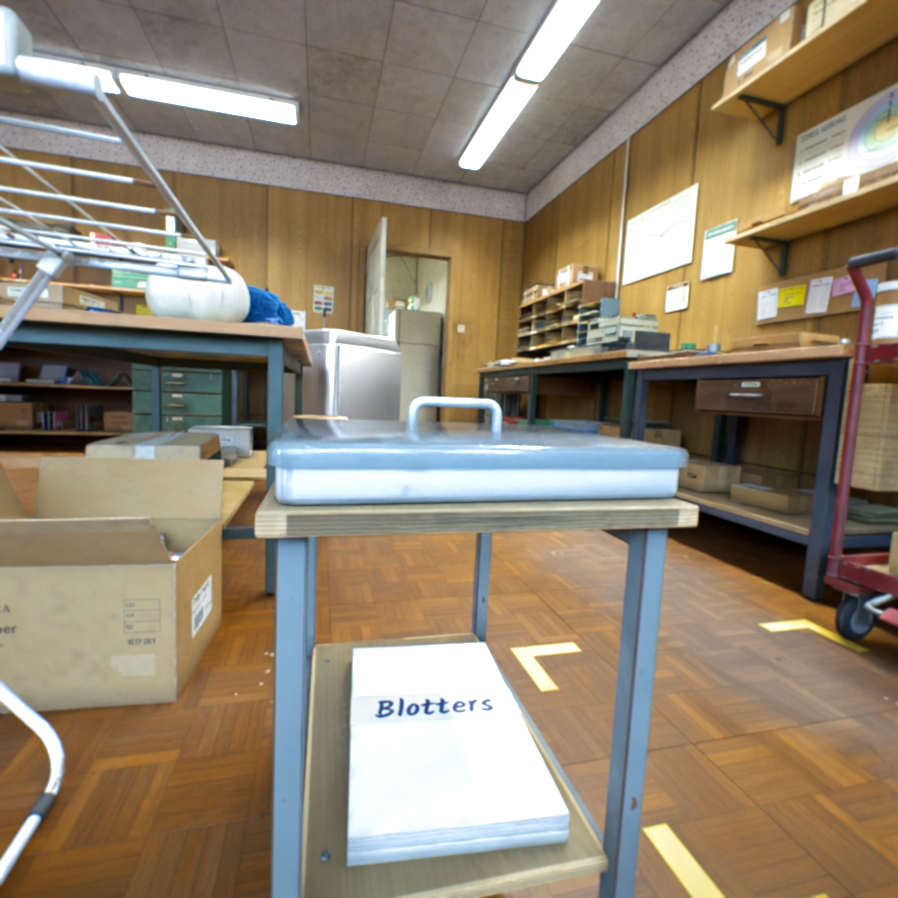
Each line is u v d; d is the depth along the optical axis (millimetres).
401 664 650
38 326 1113
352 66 3129
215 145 4223
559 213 4295
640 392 2205
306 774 493
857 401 1139
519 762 484
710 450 2584
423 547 1771
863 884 578
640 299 3179
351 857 397
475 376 5043
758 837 635
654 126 3080
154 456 1316
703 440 2633
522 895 548
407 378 5780
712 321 2589
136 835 601
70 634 812
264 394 4541
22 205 3936
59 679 816
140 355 2238
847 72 1941
